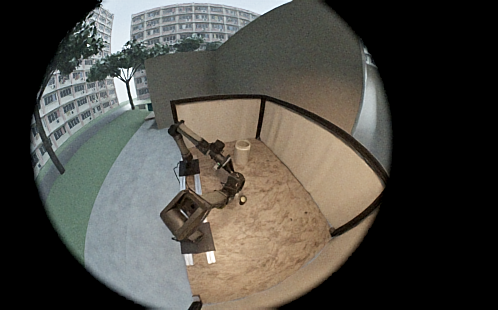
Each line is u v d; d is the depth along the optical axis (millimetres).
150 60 2482
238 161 929
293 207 518
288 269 159
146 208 1307
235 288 143
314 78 544
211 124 1128
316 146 523
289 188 661
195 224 209
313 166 556
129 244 704
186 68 2974
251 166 925
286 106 721
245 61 1520
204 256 343
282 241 343
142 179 1832
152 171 2037
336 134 348
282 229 412
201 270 263
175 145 2869
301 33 391
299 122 664
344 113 356
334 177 353
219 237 445
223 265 289
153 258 636
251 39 1115
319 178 488
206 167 955
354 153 214
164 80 3013
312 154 563
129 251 604
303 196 564
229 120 1141
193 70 3066
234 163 977
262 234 422
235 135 1269
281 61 834
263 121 1165
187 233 198
